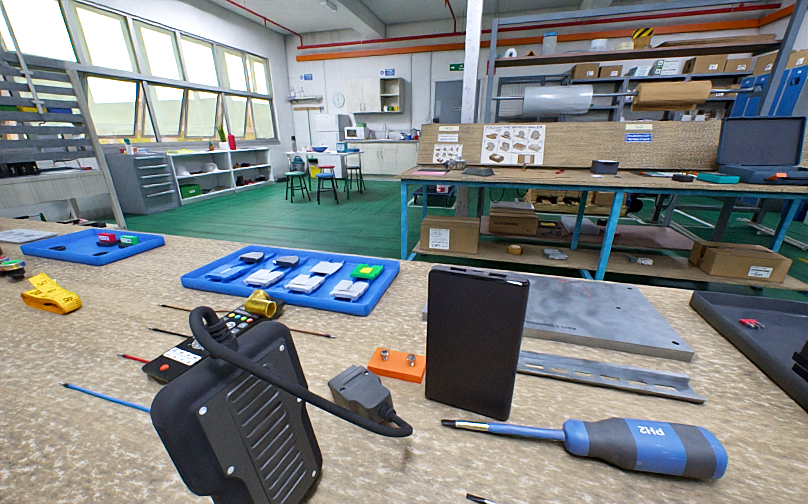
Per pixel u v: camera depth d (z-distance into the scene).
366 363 0.356
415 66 6.780
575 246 2.455
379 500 0.223
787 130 1.686
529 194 4.730
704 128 1.975
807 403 0.290
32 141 1.809
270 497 0.188
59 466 0.247
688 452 0.224
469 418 0.287
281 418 0.196
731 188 1.504
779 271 1.901
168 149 4.999
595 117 6.188
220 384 0.166
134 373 0.343
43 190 1.857
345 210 4.530
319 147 5.159
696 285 2.273
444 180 1.913
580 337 0.381
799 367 0.318
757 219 3.545
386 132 7.356
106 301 0.491
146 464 0.248
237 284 0.538
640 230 2.865
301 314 0.453
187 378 0.159
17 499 0.225
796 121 1.675
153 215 4.308
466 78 2.395
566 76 5.654
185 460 0.153
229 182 5.840
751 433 0.271
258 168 6.869
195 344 0.363
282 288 0.523
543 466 0.245
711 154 1.945
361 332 0.411
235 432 0.170
